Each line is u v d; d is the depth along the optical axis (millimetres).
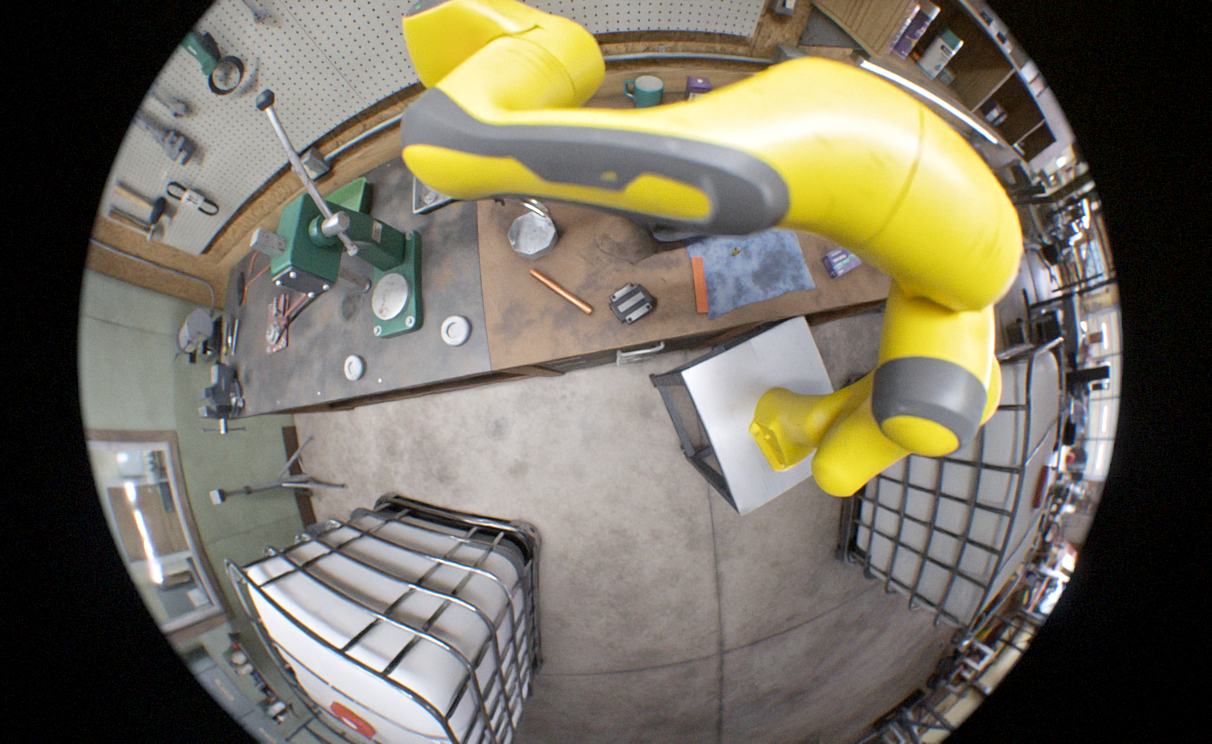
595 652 1367
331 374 685
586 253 681
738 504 707
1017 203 261
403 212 725
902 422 143
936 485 730
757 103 96
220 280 812
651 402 1532
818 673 1192
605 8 423
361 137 612
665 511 1466
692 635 1354
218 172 347
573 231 689
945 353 119
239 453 1037
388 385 671
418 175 174
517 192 178
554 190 162
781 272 655
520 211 702
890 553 908
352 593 621
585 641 1382
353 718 275
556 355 659
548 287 676
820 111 86
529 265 684
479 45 154
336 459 1577
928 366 126
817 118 87
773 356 744
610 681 1325
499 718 613
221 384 616
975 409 98
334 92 412
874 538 1062
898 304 168
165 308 528
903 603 1207
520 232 693
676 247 673
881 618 1216
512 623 925
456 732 373
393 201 733
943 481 693
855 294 640
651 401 1533
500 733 580
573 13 430
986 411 131
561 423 1542
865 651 1168
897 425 149
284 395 689
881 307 1271
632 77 665
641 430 1520
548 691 1324
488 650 719
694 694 1267
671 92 731
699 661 1318
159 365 478
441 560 968
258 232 260
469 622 710
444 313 683
